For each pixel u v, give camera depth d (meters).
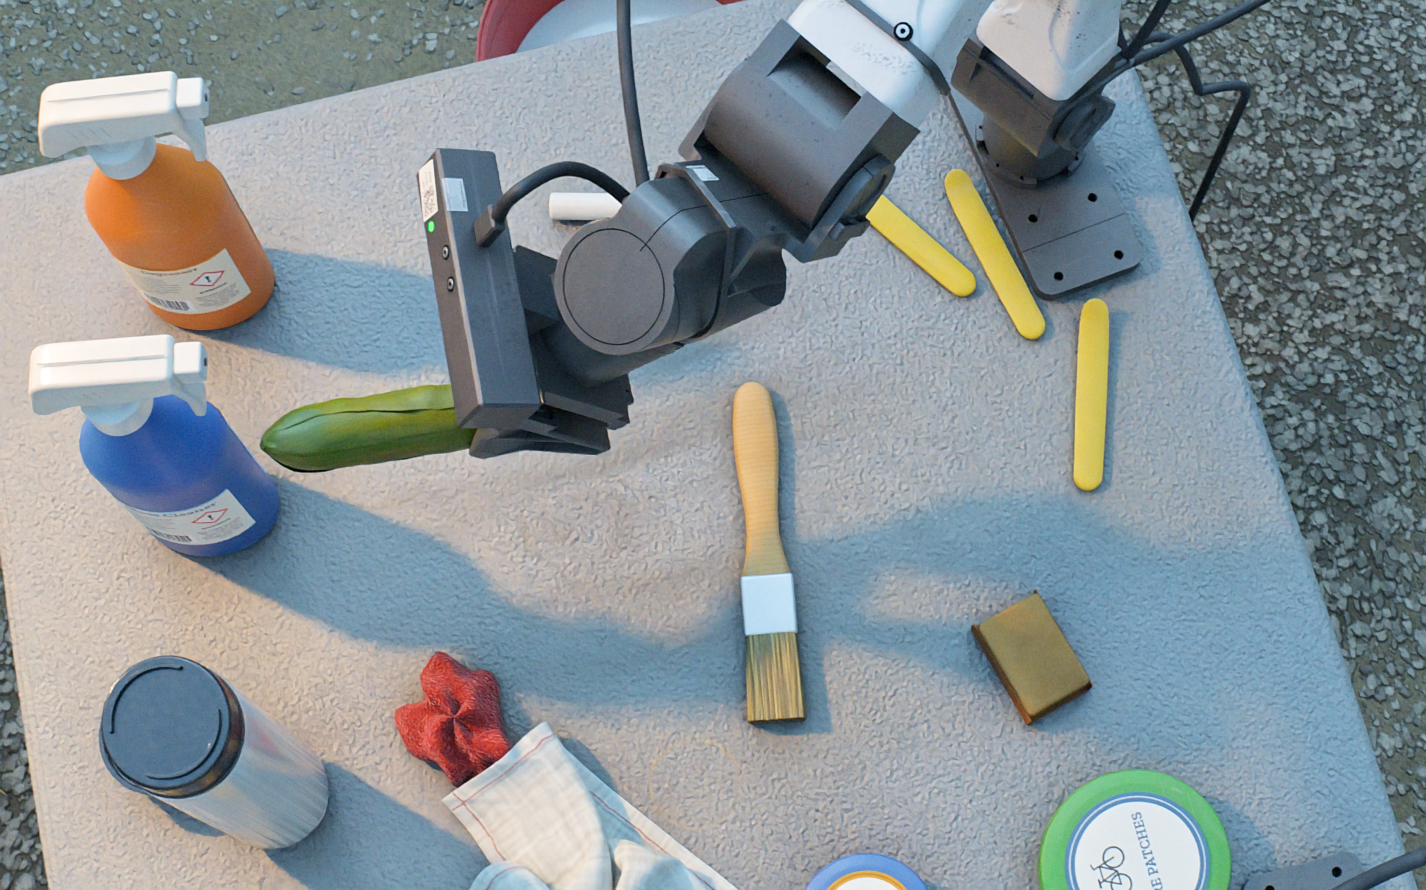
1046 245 1.229
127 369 0.948
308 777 1.034
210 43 2.163
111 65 2.155
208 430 1.045
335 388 1.211
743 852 1.085
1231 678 1.119
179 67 2.151
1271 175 2.064
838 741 1.111
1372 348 1.978
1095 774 1.098
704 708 1.122
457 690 1.097
